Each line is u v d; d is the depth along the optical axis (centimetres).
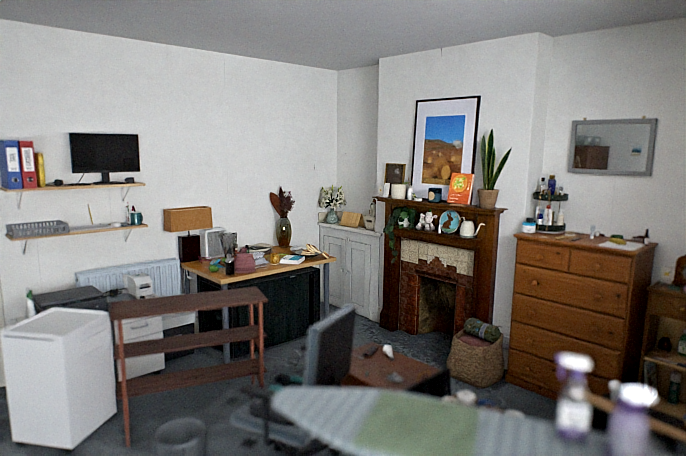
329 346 224.8
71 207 367.2
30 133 342.9
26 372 270.1
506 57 361.2
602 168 341.3
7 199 338.7
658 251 322.8
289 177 503.8
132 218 381.1
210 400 335.4
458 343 366.3
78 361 275.8
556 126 363.1
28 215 348.7
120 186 366.8
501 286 384.8
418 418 153.4
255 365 322.4
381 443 140.2
